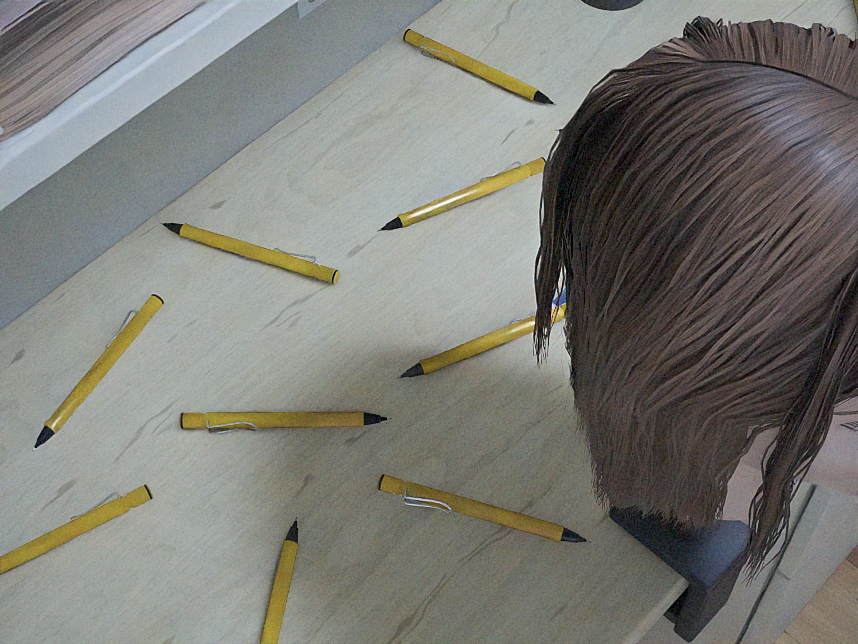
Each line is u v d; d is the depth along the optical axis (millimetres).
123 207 998
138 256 1005
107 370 945
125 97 536
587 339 630
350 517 890
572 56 1112
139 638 846
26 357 958
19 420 931
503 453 915
